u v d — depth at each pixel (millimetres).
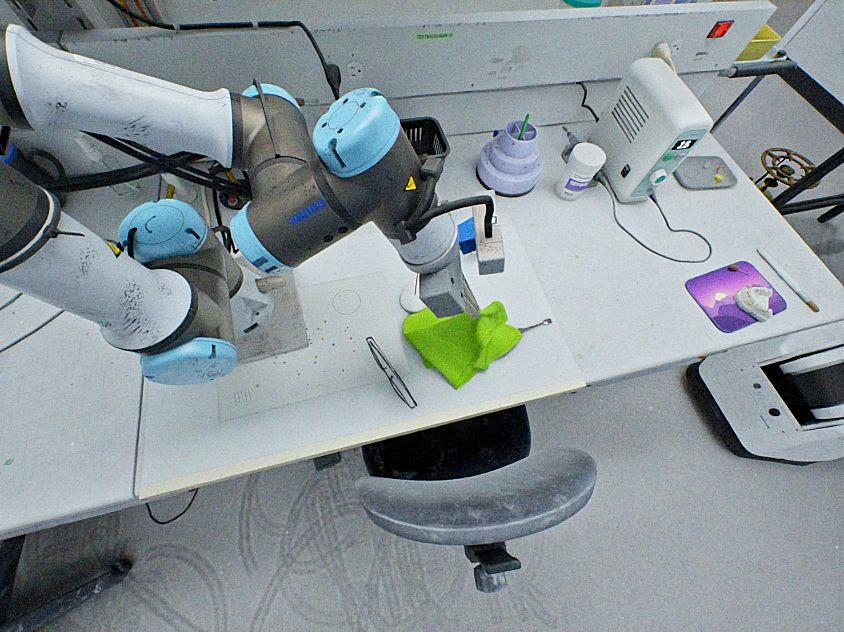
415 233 291
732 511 1294
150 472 475
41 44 220
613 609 1138
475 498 492
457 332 523
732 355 1328
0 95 210
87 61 232
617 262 699
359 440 511
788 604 1180
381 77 653
